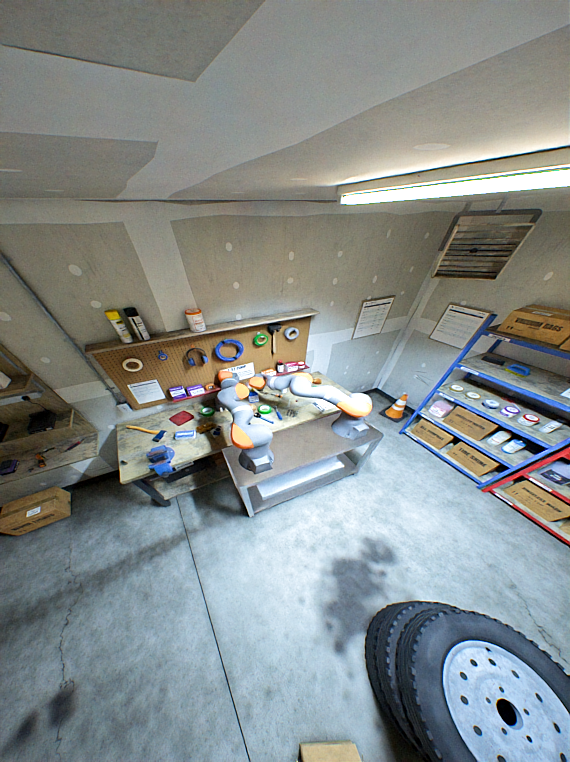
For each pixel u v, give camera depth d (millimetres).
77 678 1380
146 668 1405
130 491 2339
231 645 1474
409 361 2870
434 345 2531
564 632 1486
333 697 1305
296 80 193
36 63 163
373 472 2450
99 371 1614
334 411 2081
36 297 1190
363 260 1834
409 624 1220
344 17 133
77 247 1130
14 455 1772
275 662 1413
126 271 1275
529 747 862
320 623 1545
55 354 1427
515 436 2184
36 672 1402
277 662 1413
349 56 166
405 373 2990
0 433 1489
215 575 1767
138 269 1290
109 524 2086
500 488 2166
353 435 1763
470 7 129
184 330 1613
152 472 1617
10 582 1761
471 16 135
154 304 1451
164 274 1357
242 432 1358
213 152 385
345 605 1614
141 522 2093
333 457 2353
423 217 1776
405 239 1852
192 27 138
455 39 153
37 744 1207
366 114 260
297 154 412
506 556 1823
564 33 150
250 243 1424
